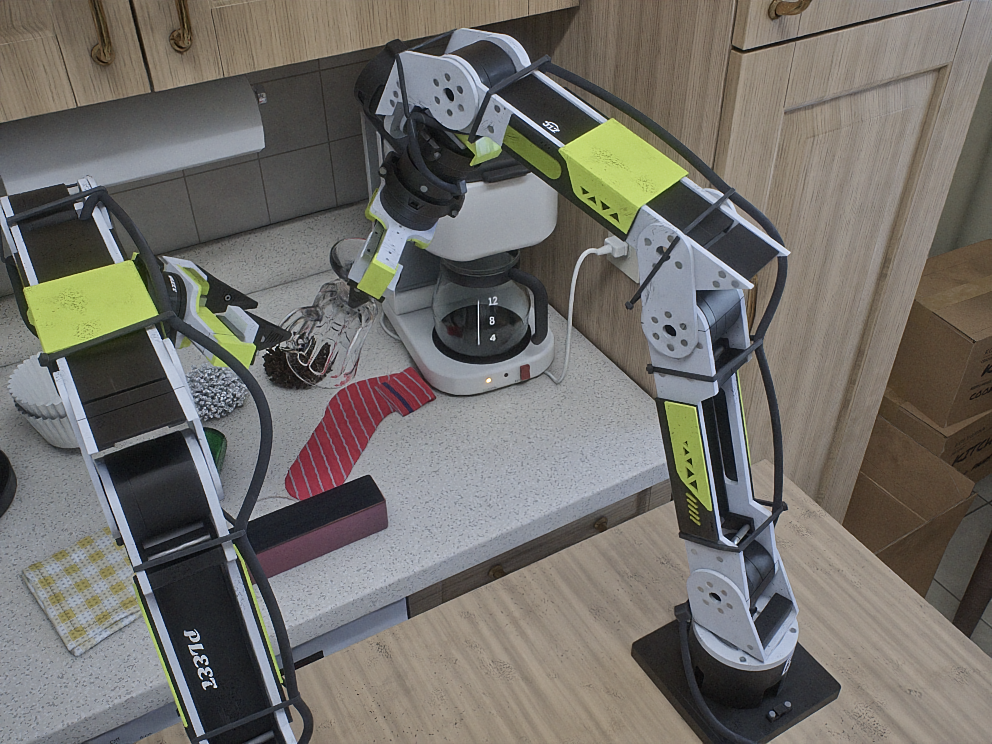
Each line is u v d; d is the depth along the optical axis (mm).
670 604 990
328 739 875
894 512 2029
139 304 610
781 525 1074
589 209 701
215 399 1242
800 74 992
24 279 630
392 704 902
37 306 607
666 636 942
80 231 677
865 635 959
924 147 1175
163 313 595
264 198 1418
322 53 1008
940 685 914
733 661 840
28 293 616
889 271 1288
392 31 1034
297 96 1357
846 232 1188
